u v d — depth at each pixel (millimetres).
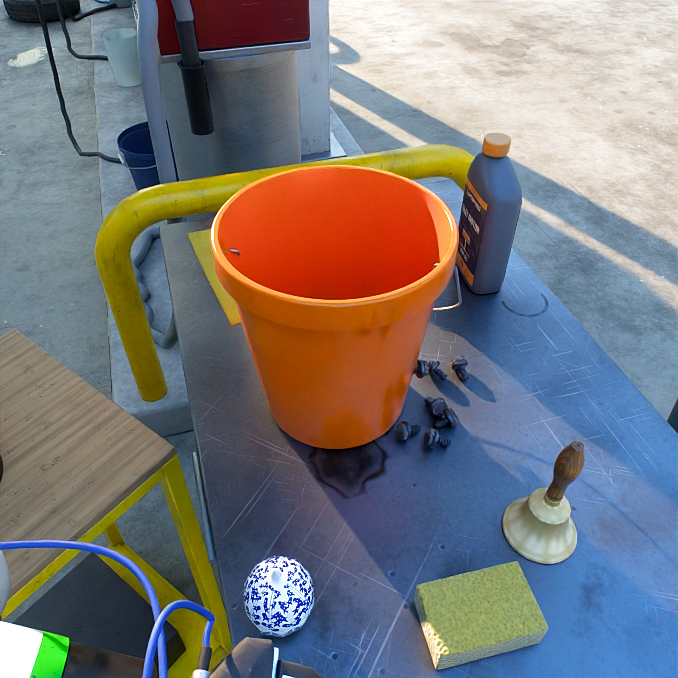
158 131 1379
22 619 1210
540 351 902
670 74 3967
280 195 738
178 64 1482
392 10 4925
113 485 784
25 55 4149
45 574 726
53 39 4384
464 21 4732
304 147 2796
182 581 1523
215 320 948
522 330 935
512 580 613
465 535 689
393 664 591
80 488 780
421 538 686
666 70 4017
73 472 797
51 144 3212
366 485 735
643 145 3241
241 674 387
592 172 3028
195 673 382
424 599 599
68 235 2609
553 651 600
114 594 1247
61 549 728
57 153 3141
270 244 762
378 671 586
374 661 593
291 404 712
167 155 1421
